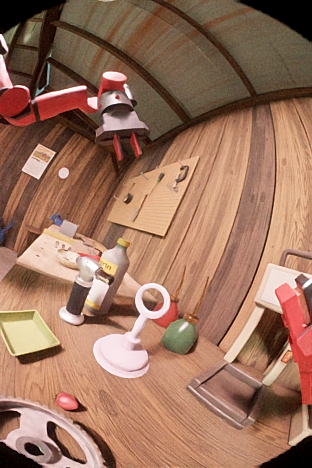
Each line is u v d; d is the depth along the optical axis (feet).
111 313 1.194
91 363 0.529
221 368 0.680
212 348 1.132
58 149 6.120
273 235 1.254
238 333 1.123
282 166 1.313
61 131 5.858
